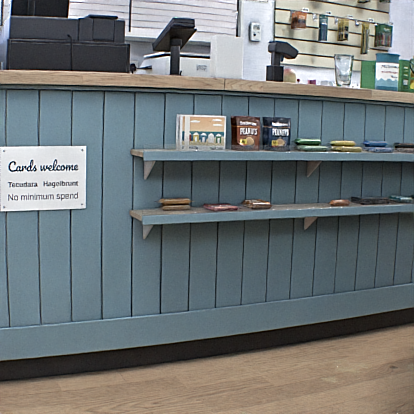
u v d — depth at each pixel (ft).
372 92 7.549
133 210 6.532
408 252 8.275
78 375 6.674
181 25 6.610
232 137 6.856
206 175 6.866
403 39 16.718
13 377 6.425
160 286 6.843
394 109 7.847
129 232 6.585
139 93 6.423
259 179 7.149
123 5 12.609
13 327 6.168
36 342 6.279
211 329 7.117
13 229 6.066
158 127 6.561
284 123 6.947
